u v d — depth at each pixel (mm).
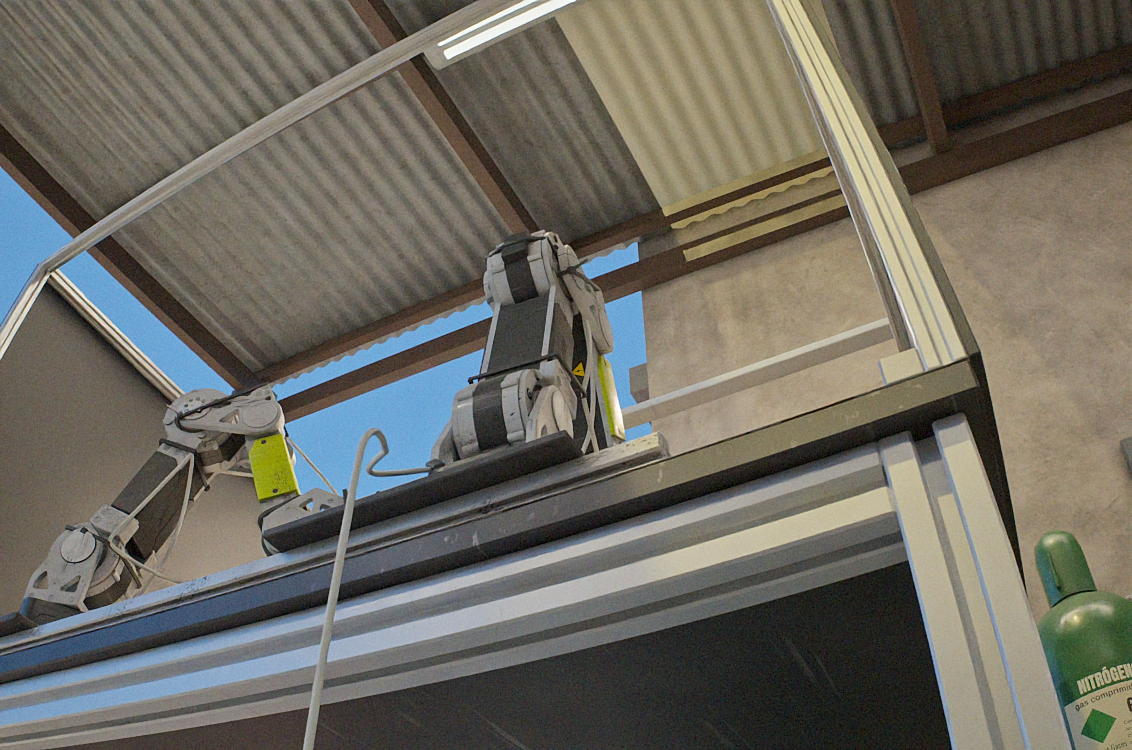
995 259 2520
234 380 3579
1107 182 2496
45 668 574
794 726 613
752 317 2827
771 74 2826
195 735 642
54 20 2513
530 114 2925
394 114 2897
